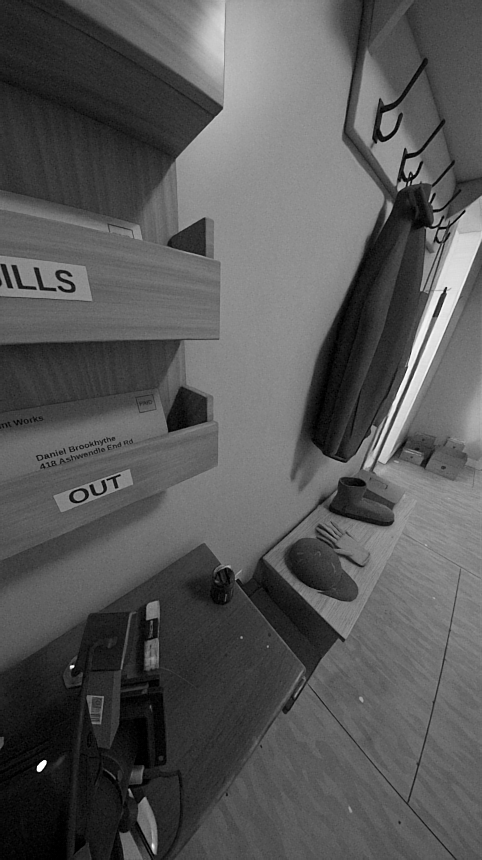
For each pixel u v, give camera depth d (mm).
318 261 429
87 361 236
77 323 155
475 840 498
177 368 310
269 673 321
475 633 971
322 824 546
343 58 286
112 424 267
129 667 320
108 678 174
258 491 645
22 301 132
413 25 315
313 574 735
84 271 145
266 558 850
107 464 212
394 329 533
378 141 381
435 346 1739
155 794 221
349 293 551
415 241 471
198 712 282
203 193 251
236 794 594
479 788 583
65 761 111
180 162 224
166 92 143
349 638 962
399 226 461
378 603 1096
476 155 581
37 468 224
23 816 95
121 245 153
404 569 1264
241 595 421
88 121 164
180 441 261
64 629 370
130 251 158
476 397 2146
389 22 260
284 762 652
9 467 209
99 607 406
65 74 127
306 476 865
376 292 468
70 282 143
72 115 157
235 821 551
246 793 596
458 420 2307
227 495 544
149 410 295
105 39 109
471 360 2101
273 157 286
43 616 332
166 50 122
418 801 573
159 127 174
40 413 222
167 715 278
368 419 657
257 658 337
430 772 622
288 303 420
